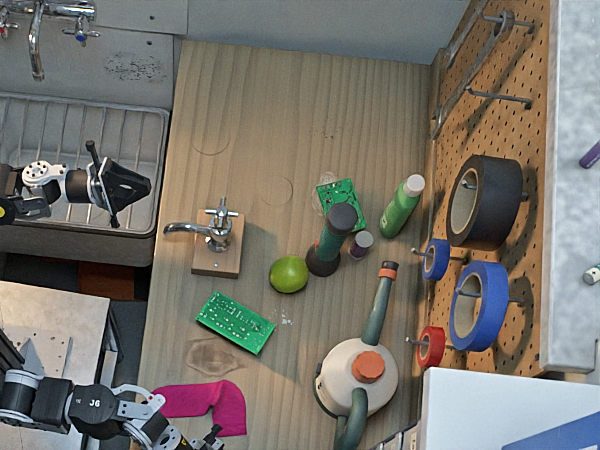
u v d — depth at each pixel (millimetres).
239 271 1400
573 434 497
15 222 1688
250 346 1337
